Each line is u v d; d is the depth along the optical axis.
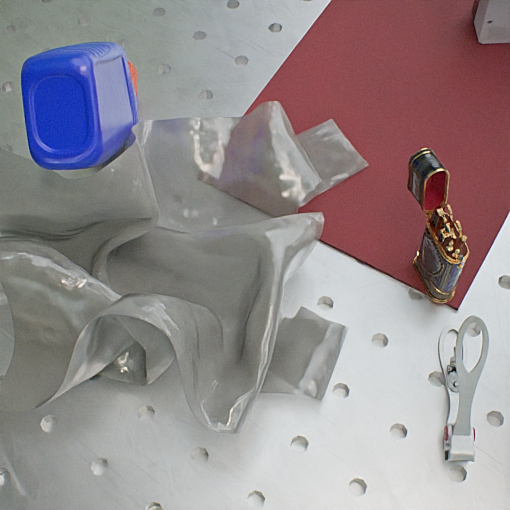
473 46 0.769
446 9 0.791
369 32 0.780
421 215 0.685
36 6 0.814
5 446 0.607
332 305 0.662
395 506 0.580
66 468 0.599
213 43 0.783
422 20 0.785
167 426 0.612
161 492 0.589
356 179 0.703
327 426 0.609
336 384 0.624
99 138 0.541
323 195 0.697
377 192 0.697
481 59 0.761
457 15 0.788
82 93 0.533
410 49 0.769
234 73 0.766
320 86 0.751
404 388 0.621
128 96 0.666
